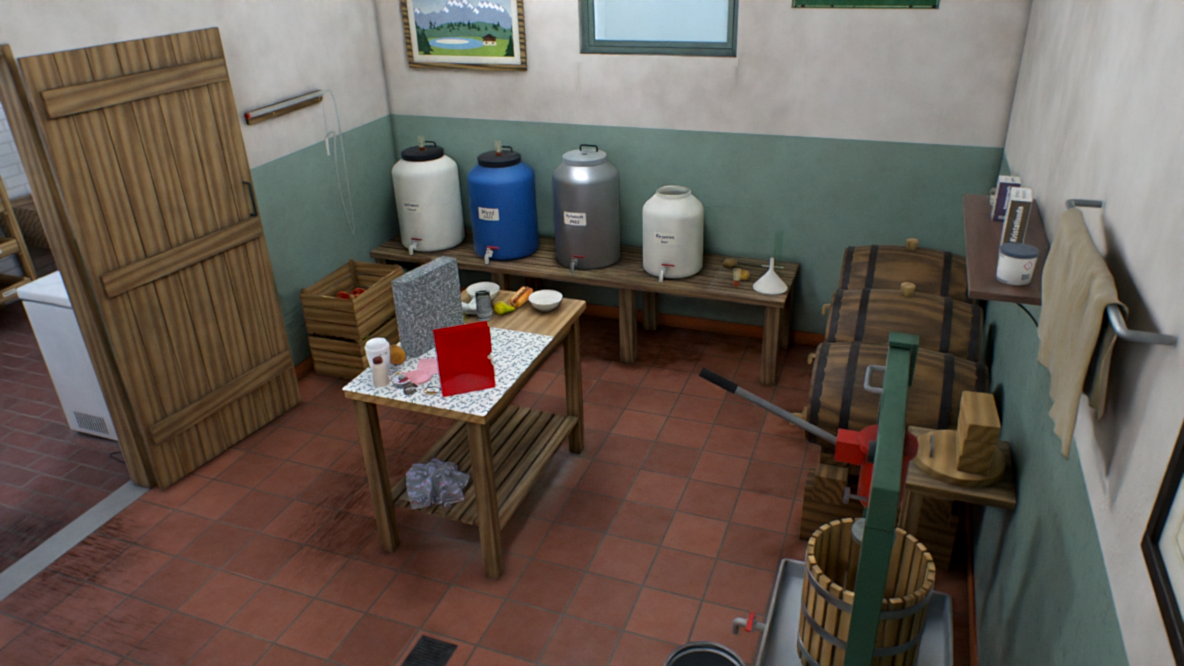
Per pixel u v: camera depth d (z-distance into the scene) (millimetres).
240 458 4112
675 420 4284
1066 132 2534
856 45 4160
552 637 3030
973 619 2933
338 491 3848
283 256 4562
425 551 3464
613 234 4742
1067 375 1677
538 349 3334
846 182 4474
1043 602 1981
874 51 4142
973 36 3958
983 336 3888
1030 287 2272
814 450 4007
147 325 3647
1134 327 1574
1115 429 1603
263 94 4259
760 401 2081
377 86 5153
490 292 3808
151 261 3581
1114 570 1486
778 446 4047
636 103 4702
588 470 3927
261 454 4136
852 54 4185
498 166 4744
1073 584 1742
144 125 3457
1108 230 1868
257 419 4302
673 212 4451
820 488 3205
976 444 2507
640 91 4663
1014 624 2276
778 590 2488
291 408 4518
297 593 3271
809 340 4946
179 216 3682
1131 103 1821
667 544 3452
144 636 3097
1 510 3802
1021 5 3833
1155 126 1618
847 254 4115
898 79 4159
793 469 3879
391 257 5107
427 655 2971
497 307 3603
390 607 3189
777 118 4457
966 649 2915
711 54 4493
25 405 4642
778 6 4211
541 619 3109
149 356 3685
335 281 4910
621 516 3621
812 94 4339
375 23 5049
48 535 3634
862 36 4132
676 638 3006
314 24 4545
